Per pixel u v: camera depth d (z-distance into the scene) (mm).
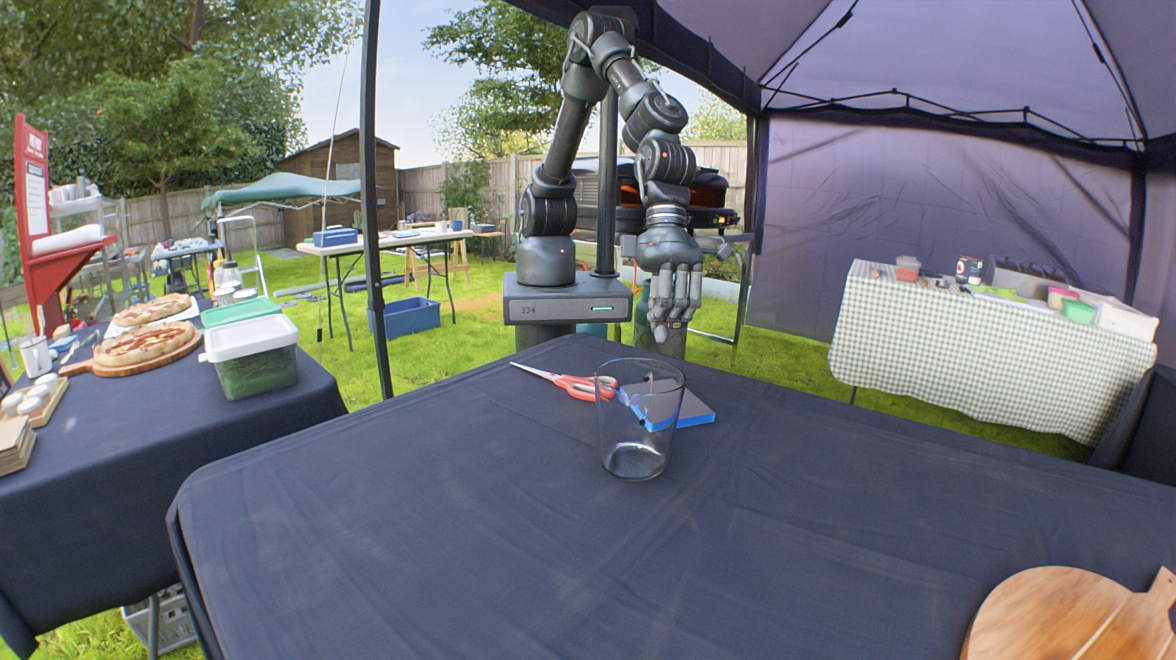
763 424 583
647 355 839
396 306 3355
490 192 7045
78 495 327
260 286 4729
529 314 1047
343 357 2688
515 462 497
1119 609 143
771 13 1947
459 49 6628
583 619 293
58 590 266
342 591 294
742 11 1895
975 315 1538
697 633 277
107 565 344
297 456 468
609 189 1171
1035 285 1616
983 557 291
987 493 380
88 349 713
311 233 7289
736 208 4592
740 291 2564
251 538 326
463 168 7366
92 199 1112
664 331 648
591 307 1066
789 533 376
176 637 659
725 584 323
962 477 419
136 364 630
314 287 4501
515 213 6716
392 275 5223
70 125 4833
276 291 4494
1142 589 149
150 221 6282
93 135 4966
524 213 1073
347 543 347
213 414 531
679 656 259
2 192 3380
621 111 676
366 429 545
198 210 7104
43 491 279
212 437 507
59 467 317
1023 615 198
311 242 2712
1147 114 961
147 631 593
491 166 6898
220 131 7041
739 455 512
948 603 255
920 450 489
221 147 6132
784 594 305
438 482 452
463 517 402
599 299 1064
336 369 2458
